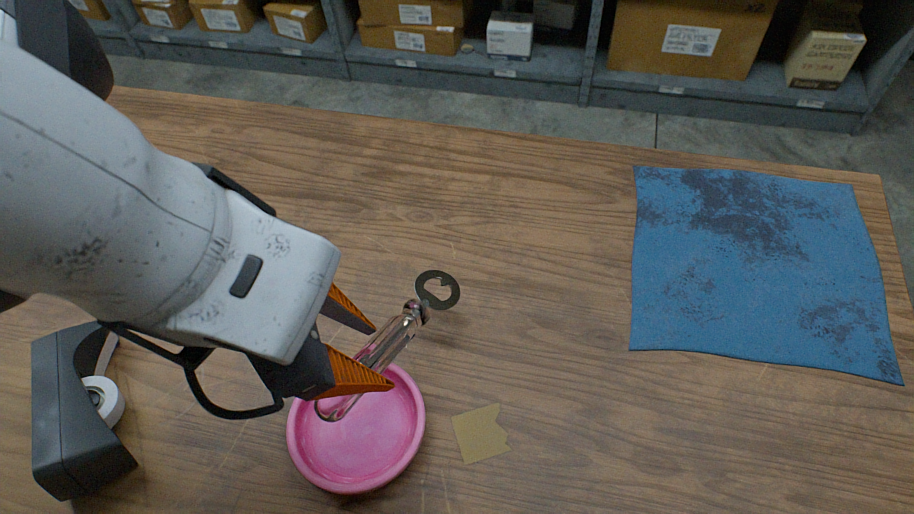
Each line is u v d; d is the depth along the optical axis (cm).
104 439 48.8
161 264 25.5
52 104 20.9
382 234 66.7
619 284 61.2
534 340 57.9
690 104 199.7
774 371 54.8
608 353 56.7
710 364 55.5
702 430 51.9
